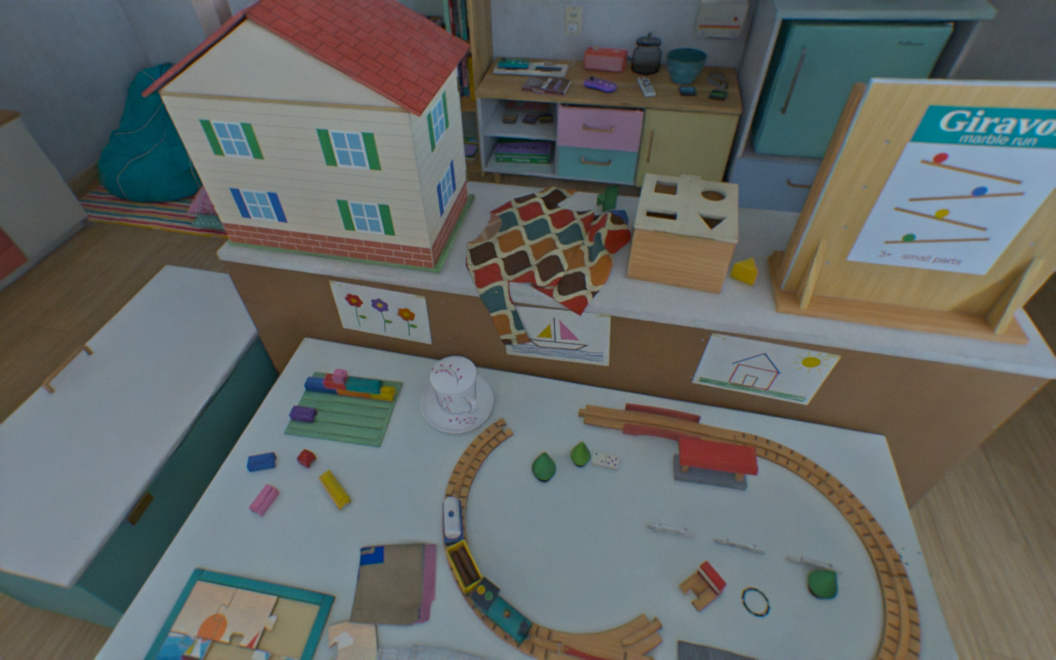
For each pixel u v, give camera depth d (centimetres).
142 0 296.4
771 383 102.9
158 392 132.9
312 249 113.0
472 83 257.3
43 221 242.1
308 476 102.3
